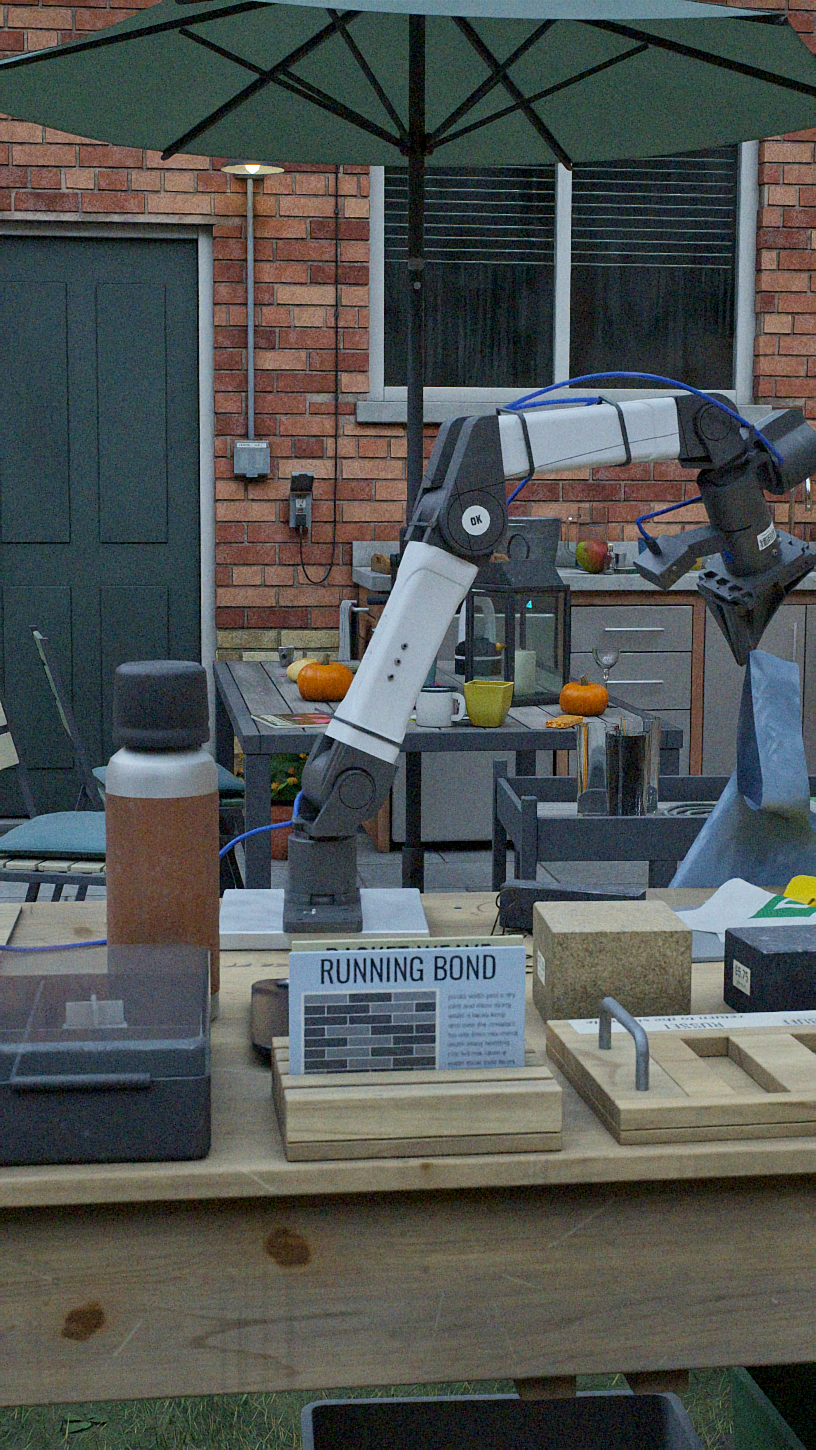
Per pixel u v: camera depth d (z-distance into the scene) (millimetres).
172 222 7185
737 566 2010
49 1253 1278
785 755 2052
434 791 6901
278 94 5405
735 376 7602
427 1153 1274
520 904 1879
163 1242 1287
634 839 3013
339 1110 1263
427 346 8542
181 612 7433
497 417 1858
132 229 7220
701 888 2098
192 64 5042
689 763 7055
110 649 7409
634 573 7000
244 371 7279
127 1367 1294
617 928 1546
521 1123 1280
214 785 1564
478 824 6935
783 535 2055
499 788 3352
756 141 7489
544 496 7470
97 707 7433
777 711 2059
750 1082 1404
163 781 1533
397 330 8518
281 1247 1298
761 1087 1392
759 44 4346
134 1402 2847
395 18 5049
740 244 7529
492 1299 1321
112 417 7312
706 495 1969
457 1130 1275
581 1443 2070
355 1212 1302
